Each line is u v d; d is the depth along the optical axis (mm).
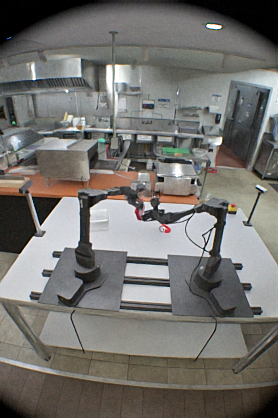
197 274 954
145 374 1415
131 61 3599
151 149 5253
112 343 1389
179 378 1394
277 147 4247
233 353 1338
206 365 1472
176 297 920
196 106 4492
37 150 1729
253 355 1191
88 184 1921
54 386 1300
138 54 2817
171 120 4758
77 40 1911
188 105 4557
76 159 1757
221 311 828
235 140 6551
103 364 1462
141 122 4828
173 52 2503
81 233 877
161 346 1384
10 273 1029
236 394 1281
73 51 2542
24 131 3389
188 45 2015
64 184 2010
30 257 1136
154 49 2390
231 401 1242
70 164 1789
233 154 6634
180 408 1223
